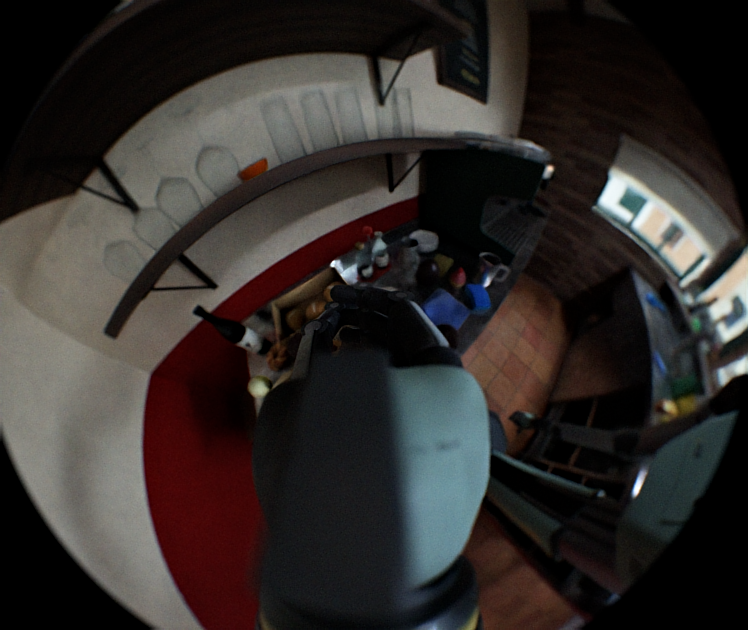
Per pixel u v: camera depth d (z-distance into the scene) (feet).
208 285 1.153
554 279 3.604
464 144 0.879
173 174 0.449
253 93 0.402
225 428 1.719
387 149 0.687
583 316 2.674
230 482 1.032
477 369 3.401
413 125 1.190
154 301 0.792
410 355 0.185
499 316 4.086
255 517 0.811
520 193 0.898
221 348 1.714
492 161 0.918
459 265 1.877
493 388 2.993
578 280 2.694
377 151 0.672
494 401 2.803
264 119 0.604
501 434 1.838
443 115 1.177
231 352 1.878
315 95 0.626
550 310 3.603
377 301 0.316
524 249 1.843
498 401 2.766
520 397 2.608
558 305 3.580
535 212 1.150
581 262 2.395
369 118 0.973
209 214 0.436
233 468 1.268
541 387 2.507
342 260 2.060
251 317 1.714
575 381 1.675
